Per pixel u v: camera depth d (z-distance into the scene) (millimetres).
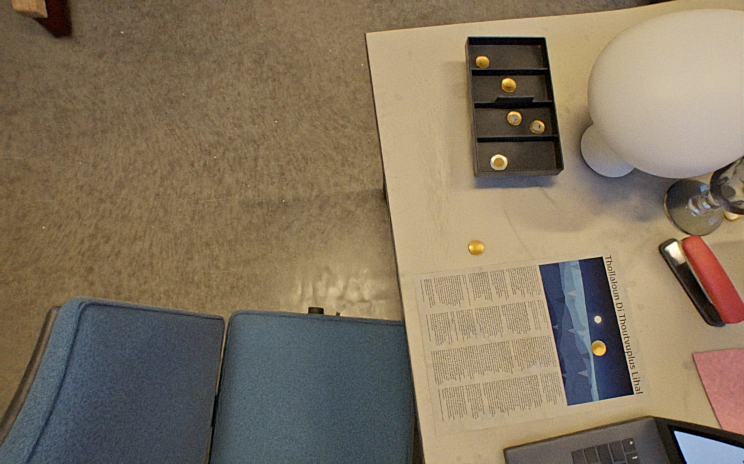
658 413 623
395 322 951
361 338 928
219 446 877
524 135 659
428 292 658
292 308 1399
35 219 1453
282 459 871
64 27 1578
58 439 498
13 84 1564
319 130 1545
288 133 1540
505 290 660
